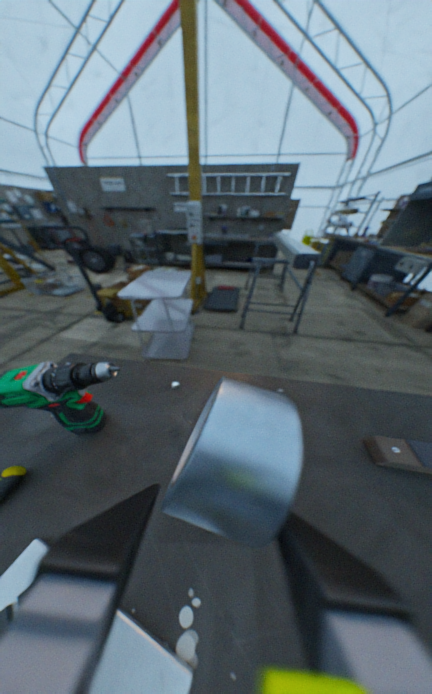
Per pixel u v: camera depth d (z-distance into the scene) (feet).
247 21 16.472
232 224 13.832
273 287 11.421
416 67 12.356
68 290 9.890
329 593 0.192
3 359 5.442
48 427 1.112
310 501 0.842
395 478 0.923
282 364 5.461
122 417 1.175
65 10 13.719
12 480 0.834
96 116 22.007
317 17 13.662
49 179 13.546
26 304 8.713
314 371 5.234
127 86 20.123
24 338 6.365
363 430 1.129
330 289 11.281
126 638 0.545
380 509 0.823
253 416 0.348
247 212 12.746
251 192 12.315
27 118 18.591
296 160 22.227
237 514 0.279
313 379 4.974
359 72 15.144
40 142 20.531
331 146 21.008
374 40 12.662
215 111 20.465
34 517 0.783
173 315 5.262
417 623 0.592
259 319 7.830
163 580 0.654
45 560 0.195
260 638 0.567
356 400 1.315
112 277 12.647
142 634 0.551
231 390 0.402
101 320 7.528
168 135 22.354
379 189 16.201
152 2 15.786
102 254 12.164
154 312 5.403
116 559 0.203
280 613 0.603
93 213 14.765
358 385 4.822
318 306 9.084
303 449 1.031
